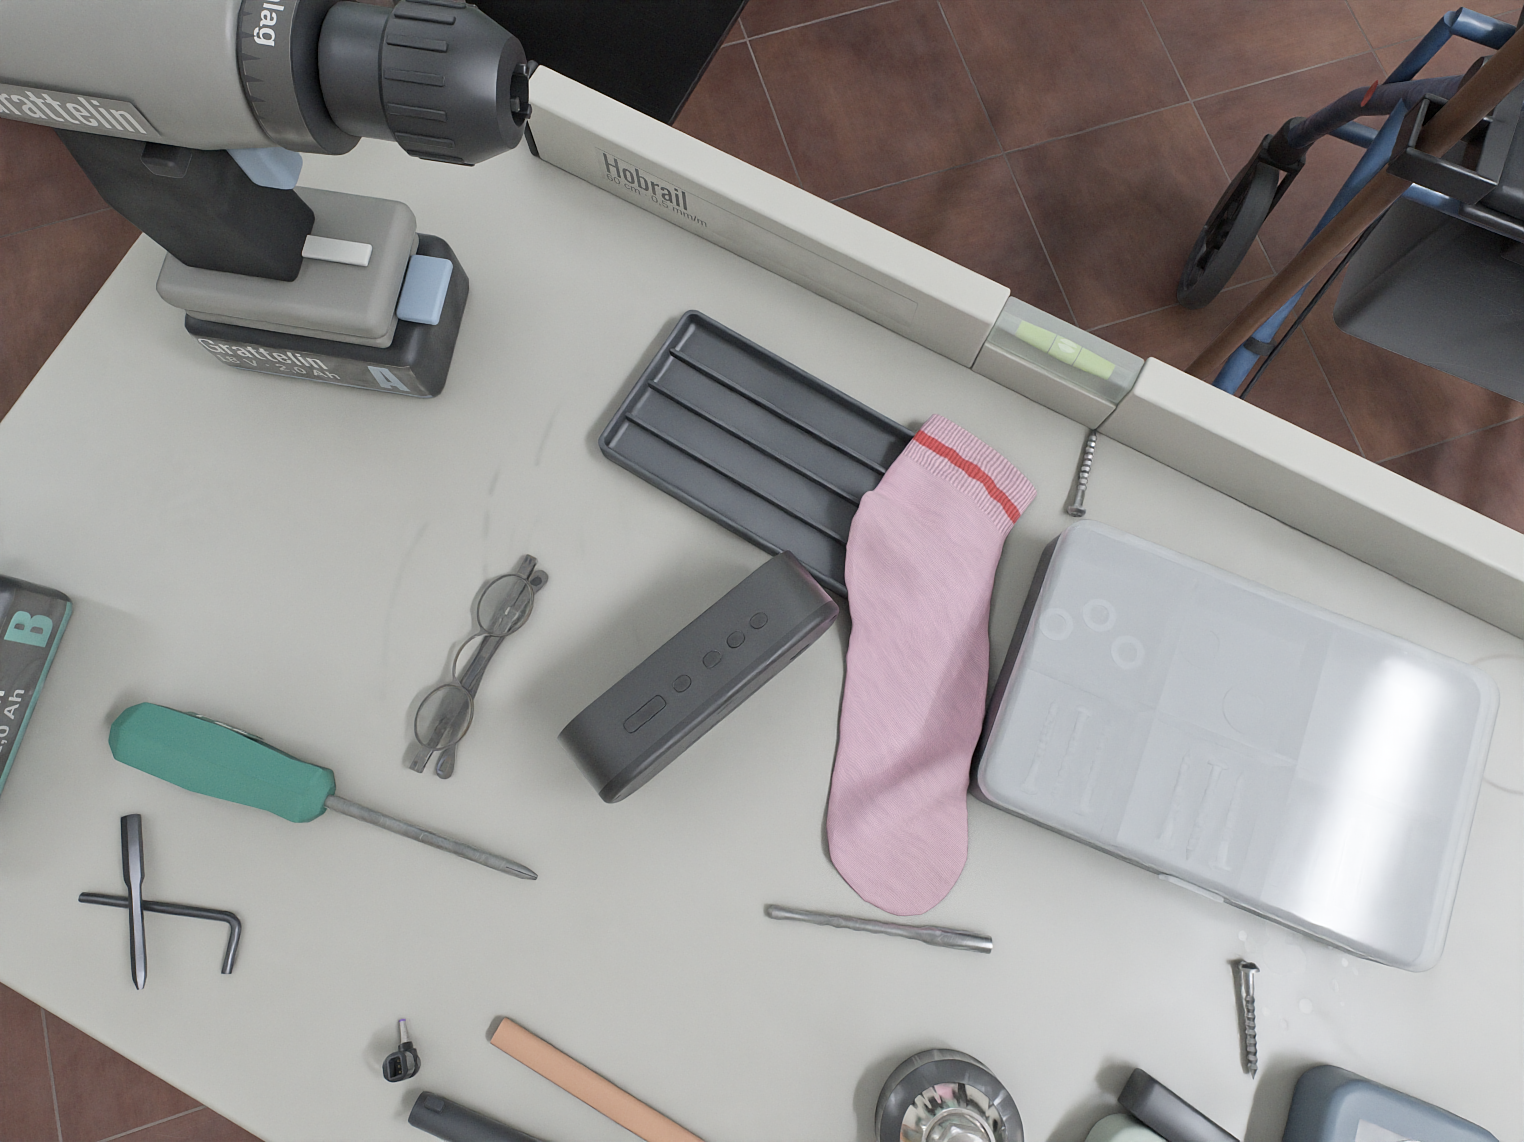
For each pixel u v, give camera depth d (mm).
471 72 281
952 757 425
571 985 423
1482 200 728
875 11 1470
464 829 438
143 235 506
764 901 432
